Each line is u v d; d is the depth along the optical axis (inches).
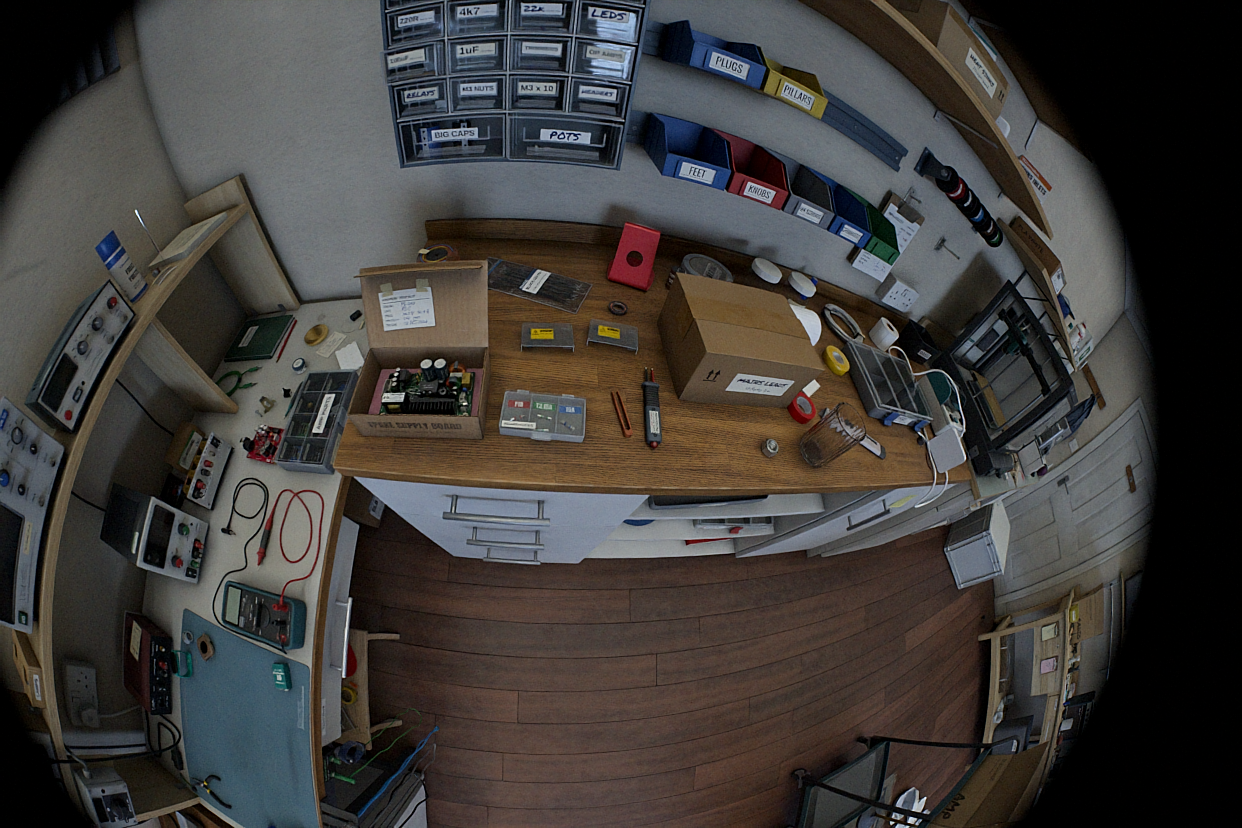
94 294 6.56
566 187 22.39
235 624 14.18
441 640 40.99
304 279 28.39
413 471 15.91
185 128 9.11
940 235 16.19
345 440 16.37
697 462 17.22
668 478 16.68
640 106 16.02
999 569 30.08
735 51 9.84
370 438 16.55
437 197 22.76
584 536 28.17
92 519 9.51
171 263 13.61
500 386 18.62
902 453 18.86
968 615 38.62
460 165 20.43
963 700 25.86
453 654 40.20
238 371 25.34
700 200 22.18
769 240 24.18
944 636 37.50
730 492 17.14
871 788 19.54
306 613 16.90
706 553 45.29
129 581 12.57
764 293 18.56
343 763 26.75
